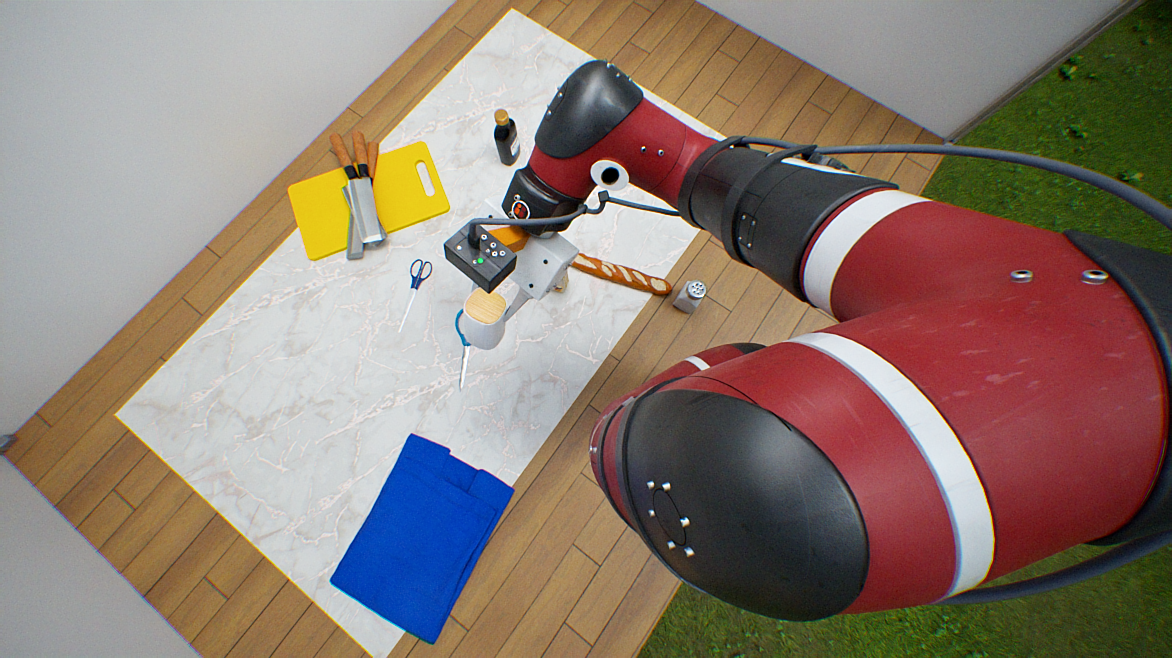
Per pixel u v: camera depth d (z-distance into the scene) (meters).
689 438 0.153
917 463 0.120
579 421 0.873
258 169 0.961
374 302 0.933
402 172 0.998
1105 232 1.777
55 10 0.589
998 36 0.821
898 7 0.879
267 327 0.920
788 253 0.285
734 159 0.380
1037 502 0.120
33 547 0.748
